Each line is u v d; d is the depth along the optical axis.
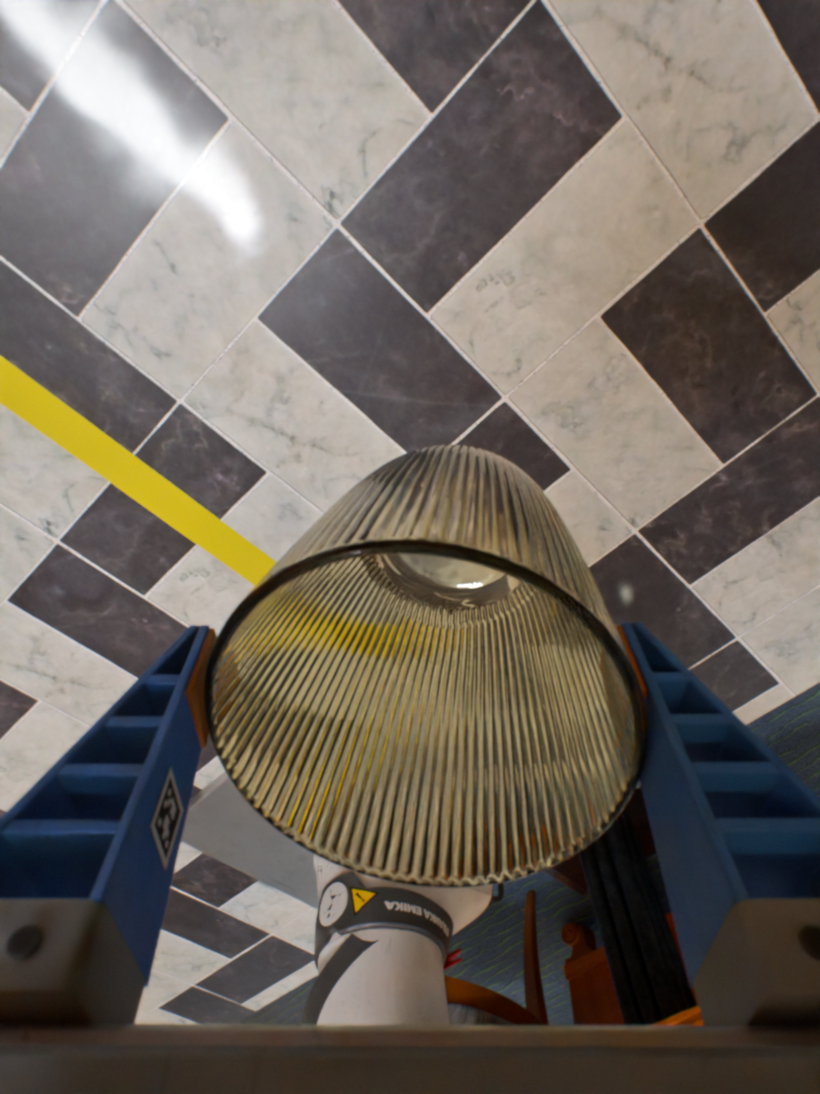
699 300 0.494
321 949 0.639
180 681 0.142
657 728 0.133
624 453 0.555
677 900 0.124
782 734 1.915
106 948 0.104
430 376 0.516
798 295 0.494
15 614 0.618
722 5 0.405
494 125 0.432
